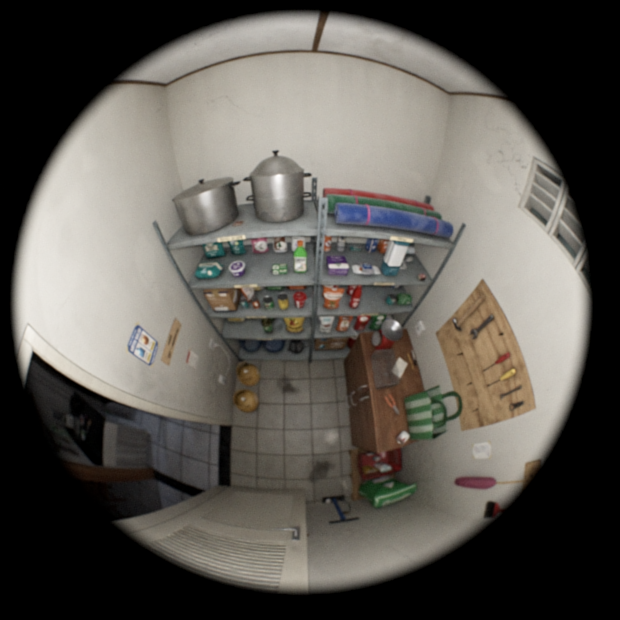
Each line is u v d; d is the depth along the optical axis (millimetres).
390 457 1218
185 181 848
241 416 1669
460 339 783
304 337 1596
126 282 544
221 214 784
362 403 1276
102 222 345
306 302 1387
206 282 1061
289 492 1052
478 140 317
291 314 1317
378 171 871
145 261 668
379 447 869
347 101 522
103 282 403
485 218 514
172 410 754
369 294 1437
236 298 1329
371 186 961
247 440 1495
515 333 384
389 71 283
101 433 578
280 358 2040
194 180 859
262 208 787
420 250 1206
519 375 309
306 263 1062
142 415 1441
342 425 1614
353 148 768
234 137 687
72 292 242
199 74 264
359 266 1110
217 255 1209
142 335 643
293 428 1608
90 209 260
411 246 1314
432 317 1101
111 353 425
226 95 448
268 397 1831
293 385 1928
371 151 769
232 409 1702
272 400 1810
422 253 1184
